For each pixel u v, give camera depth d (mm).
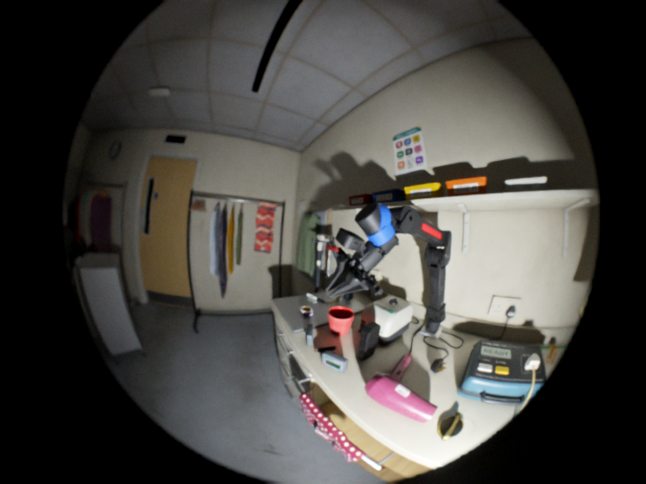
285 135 1762
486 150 403
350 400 196
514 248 291
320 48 601
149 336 423
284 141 1915
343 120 1365
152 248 1039
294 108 1252
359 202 841
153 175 1047
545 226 165
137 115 506
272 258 1995
